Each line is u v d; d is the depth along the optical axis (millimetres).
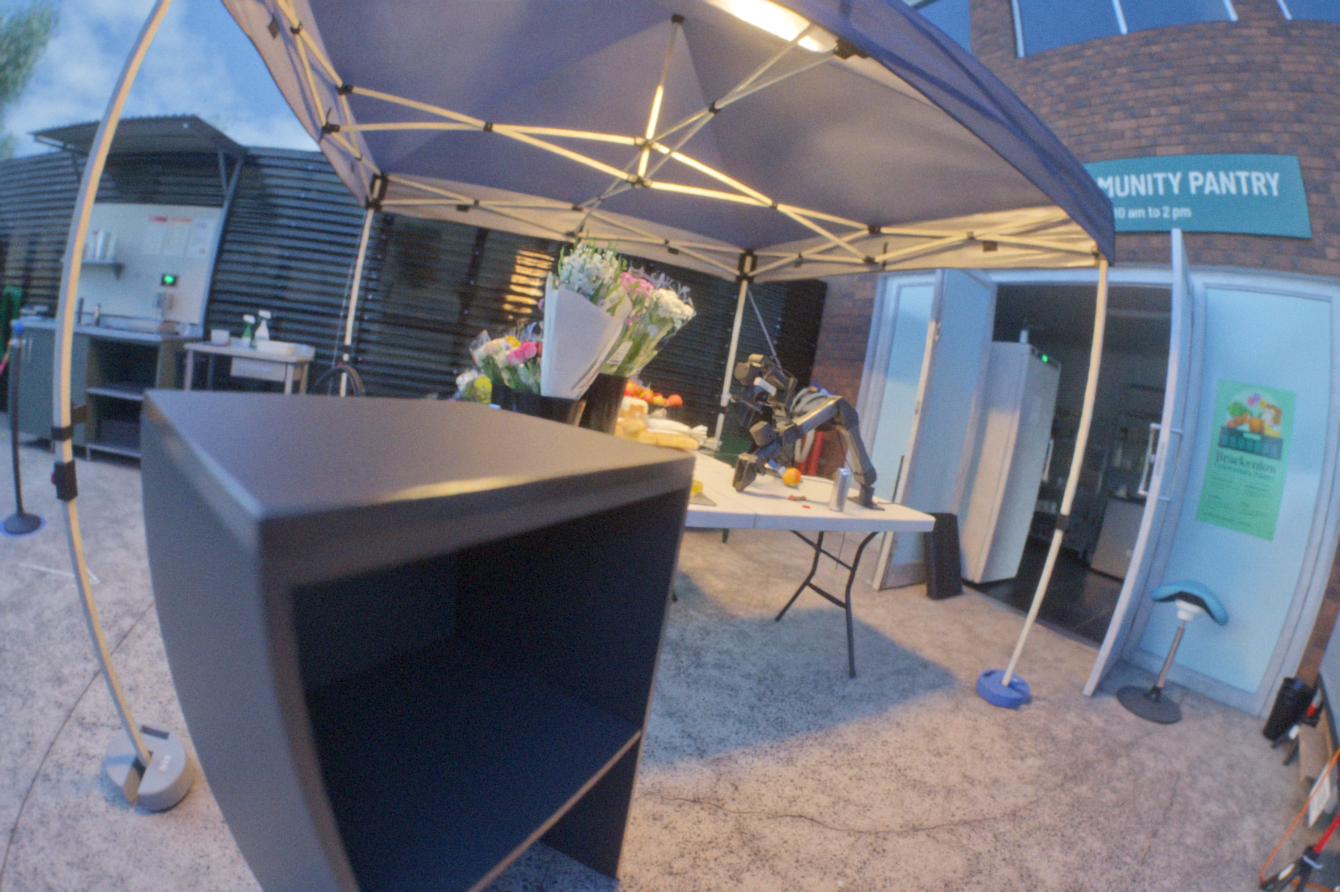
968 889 835
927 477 3311
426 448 441
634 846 967
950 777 1330
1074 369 5781
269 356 2486
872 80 1855
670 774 1267
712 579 2970
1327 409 1275
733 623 2405
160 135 1659
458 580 944
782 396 2143
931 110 1818
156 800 445
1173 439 2026
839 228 3172
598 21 1900
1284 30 827
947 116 1793
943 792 1254
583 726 773
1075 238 1783
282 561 213
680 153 3066
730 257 4202
